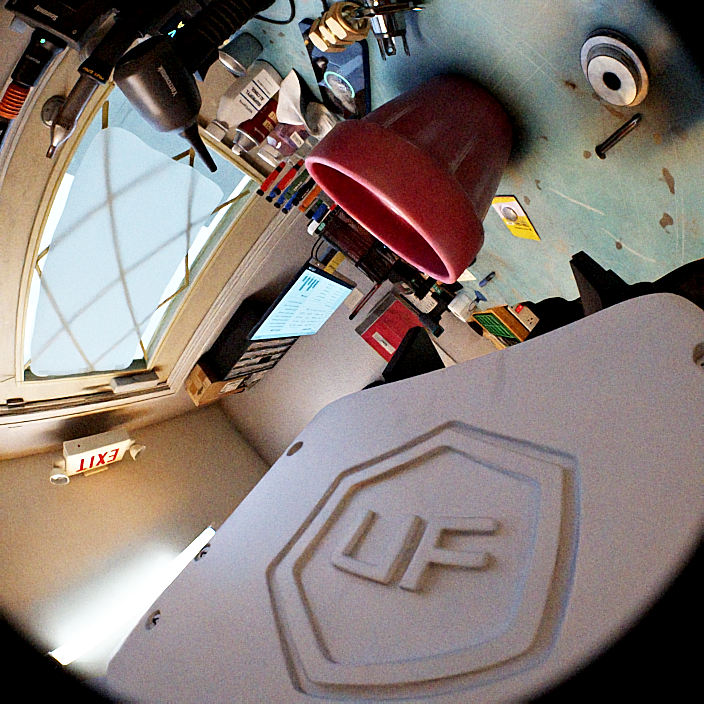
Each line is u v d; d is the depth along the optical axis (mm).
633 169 67
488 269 434
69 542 433
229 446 1626
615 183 88
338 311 1599
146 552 668
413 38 121
